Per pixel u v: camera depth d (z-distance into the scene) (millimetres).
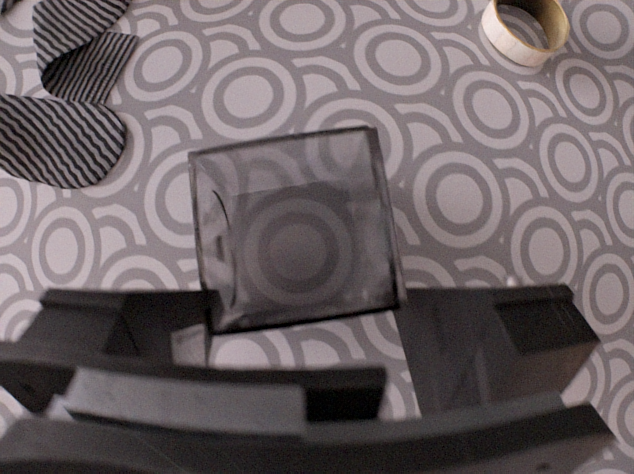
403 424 52
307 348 210
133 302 75
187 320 114
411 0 235
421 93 226
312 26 229
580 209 224
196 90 222
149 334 83
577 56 237
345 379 54
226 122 220
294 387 52
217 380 53
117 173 215
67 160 212
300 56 226
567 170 226
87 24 221
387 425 52
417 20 233
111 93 220
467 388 82
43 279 207
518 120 228
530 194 223
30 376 53
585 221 223
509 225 220
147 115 219
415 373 126
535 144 227
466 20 235
